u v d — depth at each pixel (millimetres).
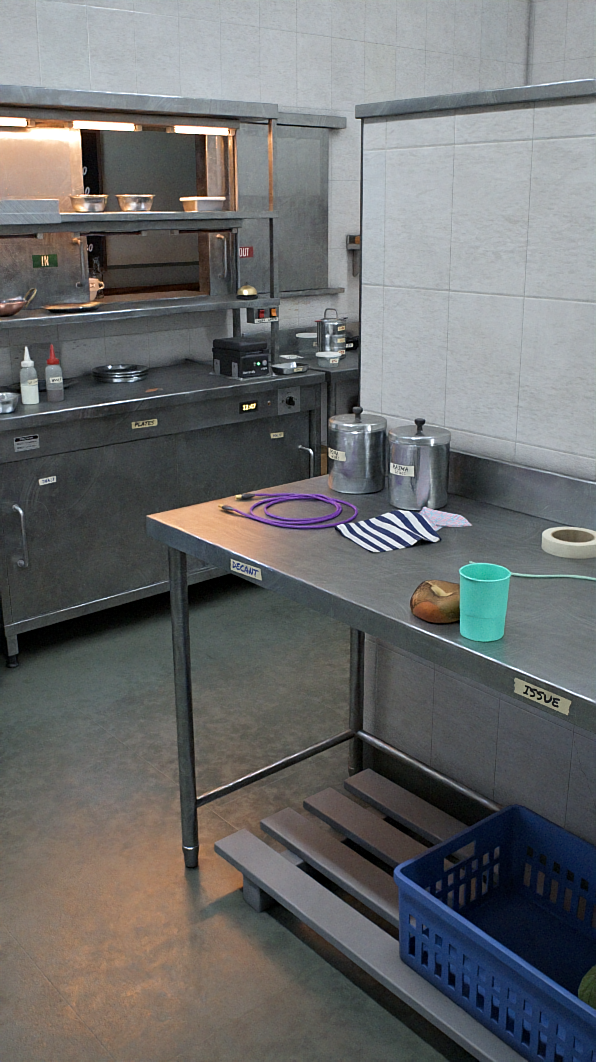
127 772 2710
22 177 3498
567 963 1856
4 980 1966
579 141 1824
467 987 1802
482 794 2360
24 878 2274
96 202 3440
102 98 3300
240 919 2139
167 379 3746
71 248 3682
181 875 2284
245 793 2609
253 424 3776
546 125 1871
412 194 2162
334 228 4523
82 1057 1782
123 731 2925
